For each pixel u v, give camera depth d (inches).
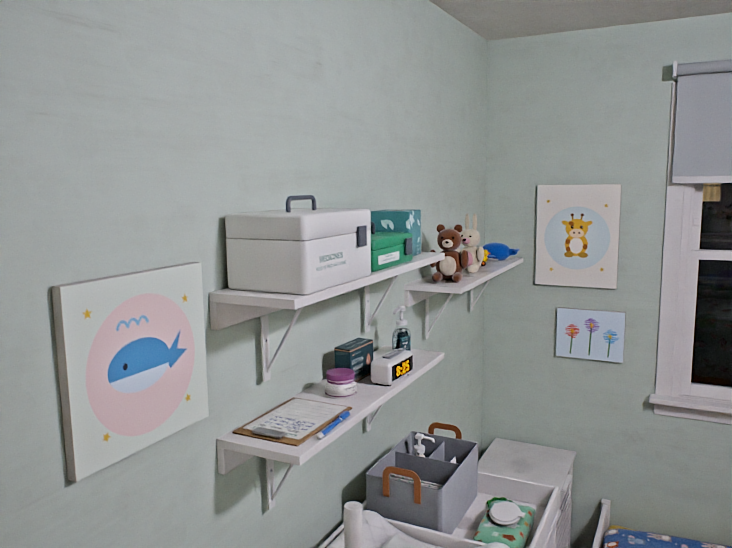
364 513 64.24
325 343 64.78
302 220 45.46
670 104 98.42
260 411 55.20
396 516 65.89
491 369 117.74
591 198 104.80
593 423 110.60
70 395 36.74
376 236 61.11
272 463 55.77
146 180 42.10
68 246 37.03
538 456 110.29
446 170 94.56
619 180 103.26
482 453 120.91
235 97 49.86
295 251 46.01
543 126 107.50
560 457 109.77
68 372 36.53
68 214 36.91
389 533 62.78
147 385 42.08
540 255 109.93
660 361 103.84
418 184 84.96
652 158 100.61
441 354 73.42
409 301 82.51
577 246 106.90
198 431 48.10
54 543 37.27
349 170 67.37
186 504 47.34
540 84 106.77
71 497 38.16
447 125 93.88
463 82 99.38
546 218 108.57
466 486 70.84
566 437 113.11
